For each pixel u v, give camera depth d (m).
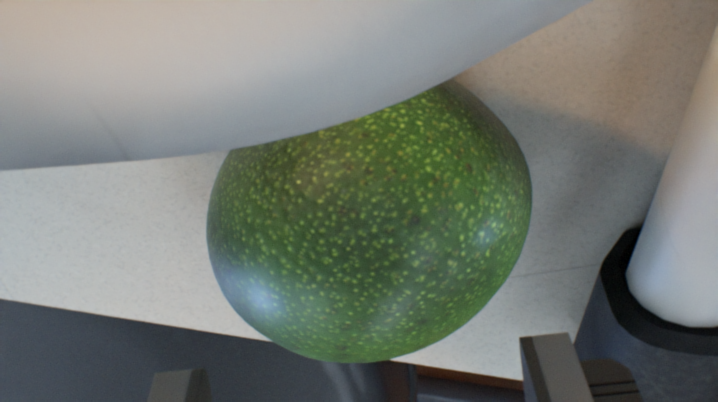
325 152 0.343
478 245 0.346
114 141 0.209
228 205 0.357
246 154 0.357
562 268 0.422
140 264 0.437
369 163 0.340
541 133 0.393
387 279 0.344
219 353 0.834
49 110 0.204
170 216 0.424
